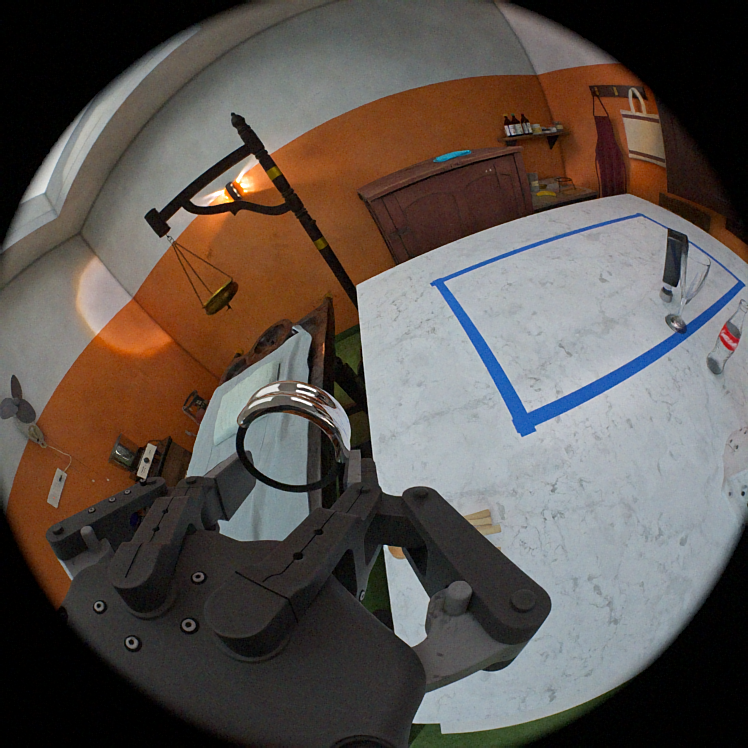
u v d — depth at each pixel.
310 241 1.760
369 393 0.581
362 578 0.058
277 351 1.117
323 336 1.016
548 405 0.366
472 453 0.385
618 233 0.503
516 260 0.647
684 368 0.228
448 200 0.841
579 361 0.377
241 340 2.331
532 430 0.356
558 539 0.237
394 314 0.741
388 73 0.829
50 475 0.535
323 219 1.647
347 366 1.305
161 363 1.914
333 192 1.504
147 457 1.207
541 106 0.893
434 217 0.895
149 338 1.828
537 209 1.257
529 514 0.282
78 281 1.013
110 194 0.889
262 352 1.331
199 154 1.028
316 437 0.676
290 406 0.091
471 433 0.408
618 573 0.152
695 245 0.276
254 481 0.117
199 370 2.399
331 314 1.195
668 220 0.393
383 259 1.957
